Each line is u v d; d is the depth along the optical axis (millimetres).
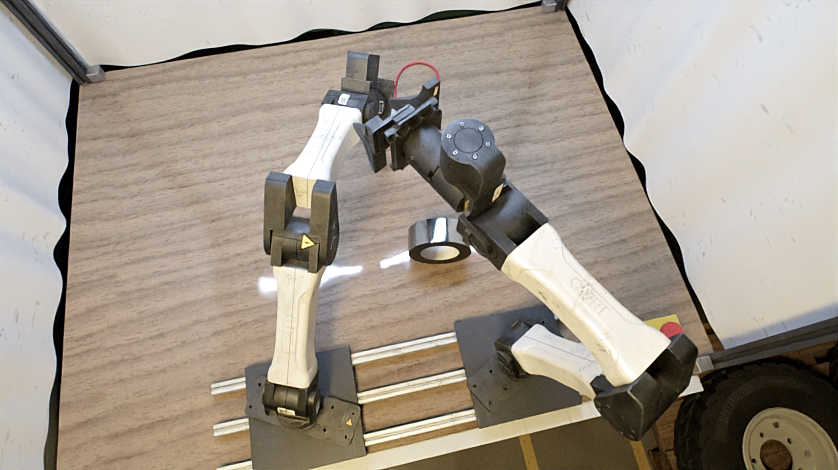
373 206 1056
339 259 1008
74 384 903
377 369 925
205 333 944
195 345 935
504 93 1180
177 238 1019
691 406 1550
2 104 912
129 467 852
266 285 984
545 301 552
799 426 1517
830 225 672
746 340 888
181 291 975
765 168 772
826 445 1466
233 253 1008
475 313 970
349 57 809
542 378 899
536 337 741
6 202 879
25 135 964
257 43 1219
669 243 2037
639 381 477
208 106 1148
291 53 1214
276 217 644
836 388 1632
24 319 873
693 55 856
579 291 515
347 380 891
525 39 1247
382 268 1003
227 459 860
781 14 689
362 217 1046
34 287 900
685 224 998
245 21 1157
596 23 1186
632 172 1102
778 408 1496
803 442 1525
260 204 1053
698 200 936
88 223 1028
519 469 1696
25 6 965
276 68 1195
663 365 519
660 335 499
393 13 1238
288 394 741
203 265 997
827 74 632
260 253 1010
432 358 935
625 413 513
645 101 1039
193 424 881
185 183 1069
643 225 1052
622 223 1053
